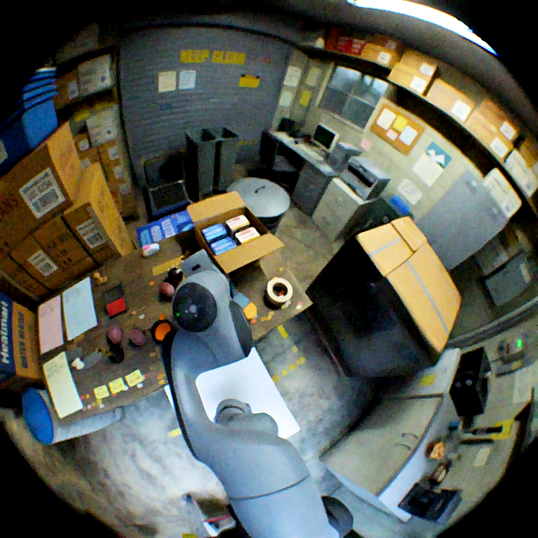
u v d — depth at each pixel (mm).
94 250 636
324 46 1178
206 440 159
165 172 2287
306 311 1797
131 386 508
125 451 726
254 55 1332
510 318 832
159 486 633
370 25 522
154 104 1342
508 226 779
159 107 1420
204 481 798
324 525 61
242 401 690
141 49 605
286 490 100
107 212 684
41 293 475
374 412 1251
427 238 1462
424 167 1425
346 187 1962
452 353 1048
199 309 239
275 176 2609
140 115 1352
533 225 472
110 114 932
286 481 110
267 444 152
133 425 902
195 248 894
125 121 1263
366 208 2085
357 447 933
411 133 1327
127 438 810
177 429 1017
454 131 899
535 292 538
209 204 872
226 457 136
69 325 508
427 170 1411
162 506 490
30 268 355
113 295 659
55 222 382
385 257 999
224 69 1382
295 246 2233
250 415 408
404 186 1755
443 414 644
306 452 1118
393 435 812
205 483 788
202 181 1980
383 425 997
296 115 2496
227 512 628
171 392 225
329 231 2385
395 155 1653
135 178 2075
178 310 235
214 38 906
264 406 698
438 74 567
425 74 628
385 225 1189
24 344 276
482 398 520
